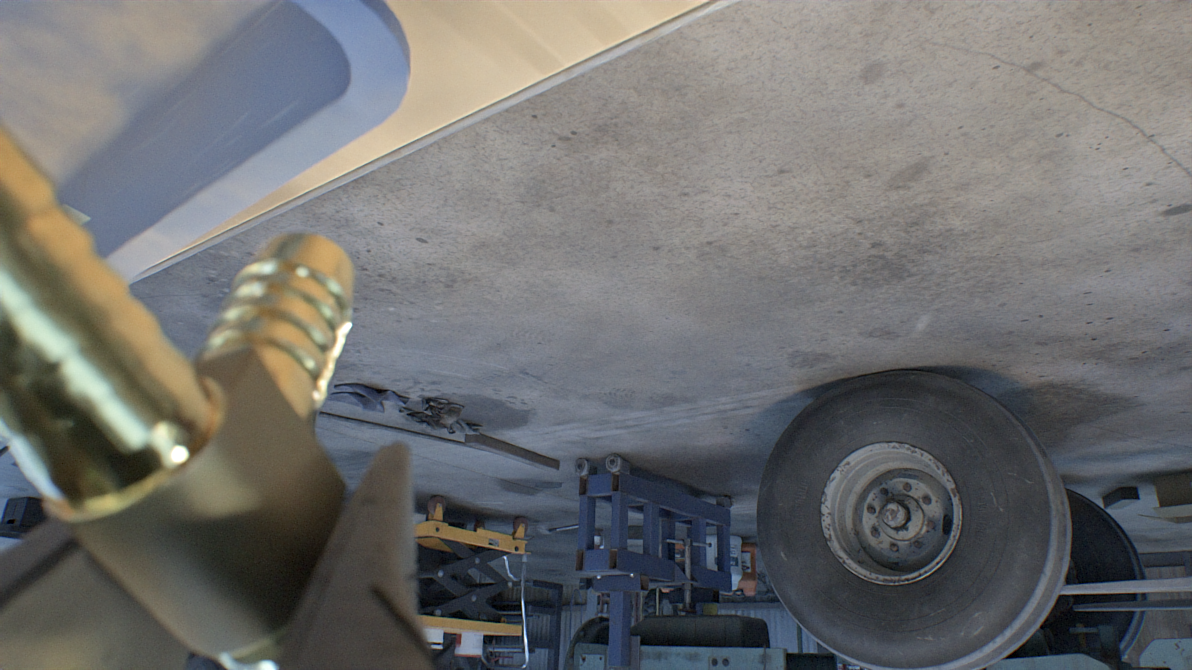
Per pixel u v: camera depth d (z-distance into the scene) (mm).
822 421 2916
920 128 1639
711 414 3471
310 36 167
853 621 2628
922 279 2247
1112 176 1762
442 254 2223
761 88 1548
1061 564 2455
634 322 2600
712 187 1868
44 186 59
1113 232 1976
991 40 1408
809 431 2935
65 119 235
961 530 2556
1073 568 4054
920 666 2503
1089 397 3088
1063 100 1542
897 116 1608
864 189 1850
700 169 1804
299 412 84
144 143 219
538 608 10039
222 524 71
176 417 67
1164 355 2678
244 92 183
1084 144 1664
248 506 73
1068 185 1801
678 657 3885
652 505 4288
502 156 1788
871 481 2936
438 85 221
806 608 2744
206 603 73
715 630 3980
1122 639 3846
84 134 240
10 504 6159
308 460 84
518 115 1653
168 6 192
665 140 1711
